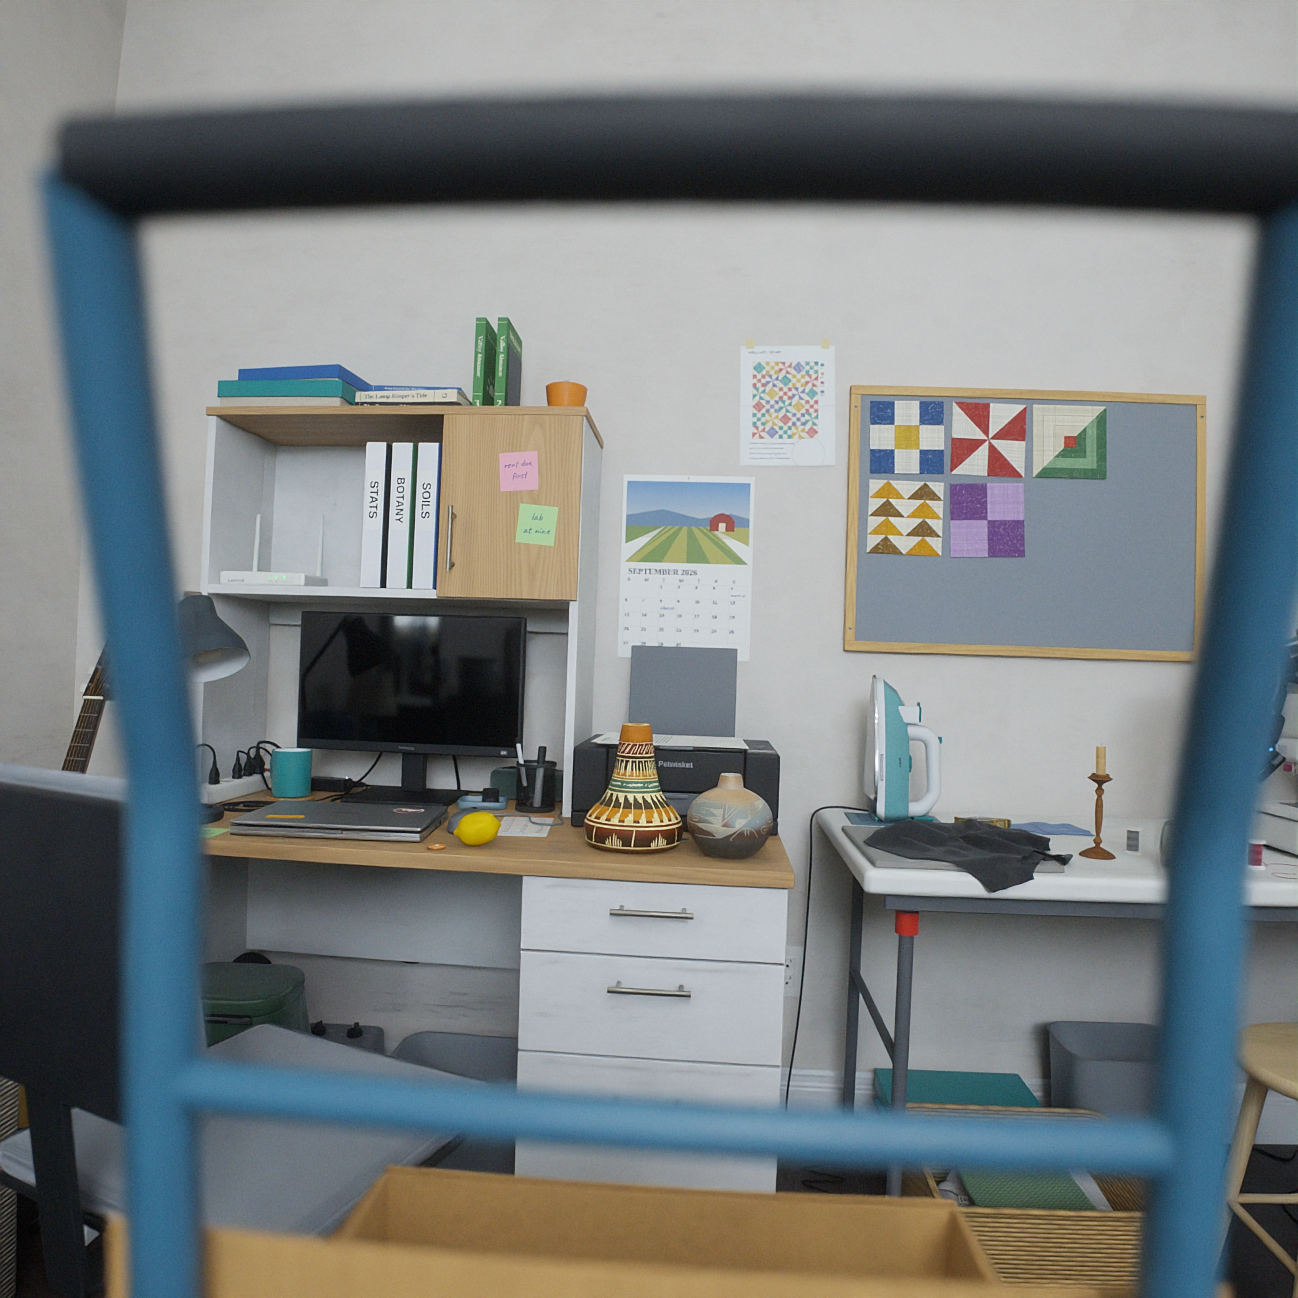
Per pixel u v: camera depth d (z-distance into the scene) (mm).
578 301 2014
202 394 2076
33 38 1821
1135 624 1891
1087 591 1900
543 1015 1339
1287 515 211
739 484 1975
